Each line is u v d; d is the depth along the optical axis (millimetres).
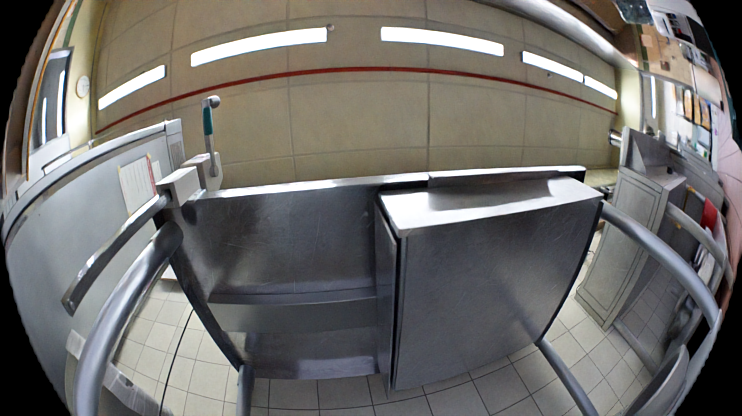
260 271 470
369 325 530
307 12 1700
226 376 547
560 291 446
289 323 493
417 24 1884
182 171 359
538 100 2335
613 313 517
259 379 568
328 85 1988
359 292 511
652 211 392
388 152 2294
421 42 1921
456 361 455
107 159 574
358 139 2205
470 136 2365
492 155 2485
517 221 327
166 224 344
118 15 984
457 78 2129
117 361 366
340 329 522
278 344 563
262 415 446
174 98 1652
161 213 382
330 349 596
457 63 2073
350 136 2184
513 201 350
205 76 1723
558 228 356
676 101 1794
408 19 1861
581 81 2231
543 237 354
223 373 555
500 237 331
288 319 488
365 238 480
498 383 528
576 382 362
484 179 421
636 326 454
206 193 382
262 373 587
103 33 975
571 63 2204
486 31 1977
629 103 2212
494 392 501
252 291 486
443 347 416
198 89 1751
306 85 1959
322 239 466
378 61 1975
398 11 1814
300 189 385
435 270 329
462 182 415
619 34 1726
